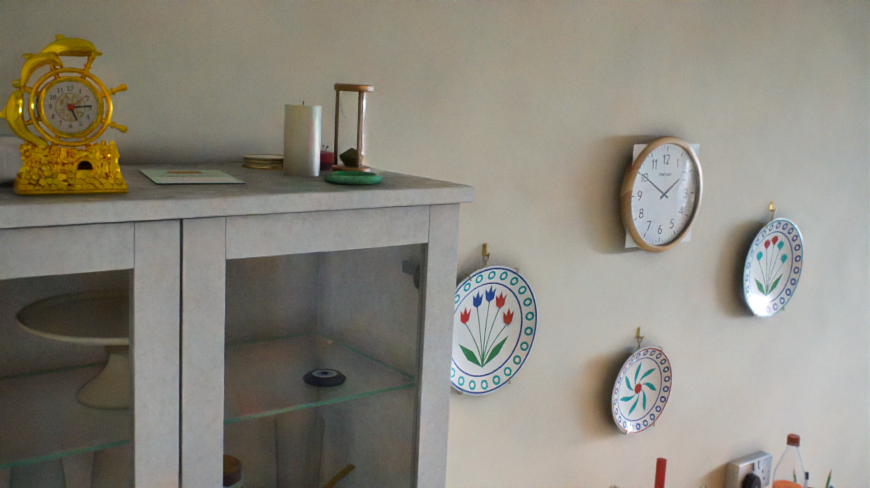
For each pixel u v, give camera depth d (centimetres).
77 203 91.2
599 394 198.2
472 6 161.6
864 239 256.2
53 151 95.8
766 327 233.3
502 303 174.9
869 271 260.6
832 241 246.1
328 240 110.7
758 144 219.2
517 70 170.1
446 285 122.8
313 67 144.6
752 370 232.4
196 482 105.0
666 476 217.3
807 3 222.4
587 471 199.7
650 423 206.5
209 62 134.3
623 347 200.6
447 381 125.5
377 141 154.0
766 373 236.5
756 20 211.3
